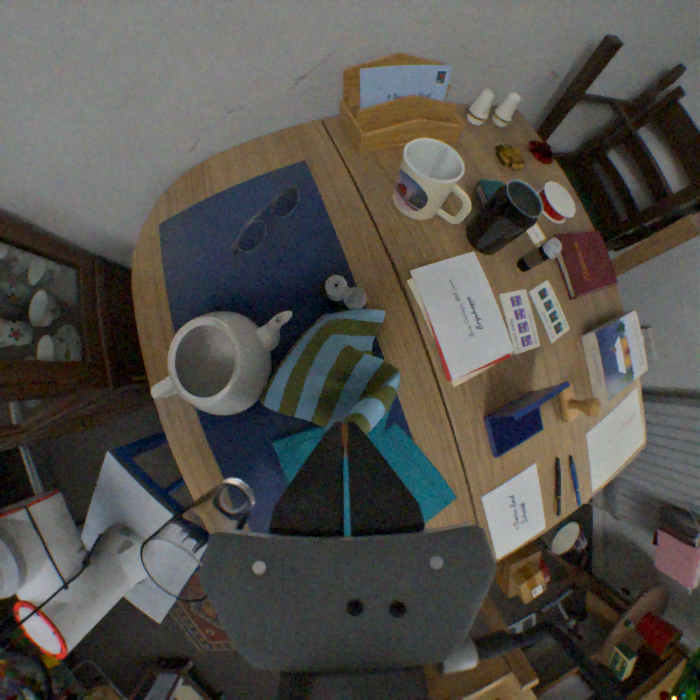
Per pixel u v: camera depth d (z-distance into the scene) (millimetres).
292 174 330
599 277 331
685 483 487
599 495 1030
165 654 915
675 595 502
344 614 58
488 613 275
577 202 357
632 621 452
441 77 249
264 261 323
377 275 331
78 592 181
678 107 264
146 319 316
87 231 339
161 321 317
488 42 234
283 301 322
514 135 358
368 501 107
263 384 276
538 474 329
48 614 135
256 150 334
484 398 330
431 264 328
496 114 336
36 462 947
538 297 339
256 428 313
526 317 336
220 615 53
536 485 326
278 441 304
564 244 329
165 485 1004
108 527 324
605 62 208
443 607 57
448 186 252
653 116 325
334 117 342
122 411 744
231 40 174
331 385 239
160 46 145
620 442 338
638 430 342
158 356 315
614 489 845
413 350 328
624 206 543
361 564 76
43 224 256
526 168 354
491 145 353
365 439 154
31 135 142
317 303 323
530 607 1044
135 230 425
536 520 323
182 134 281
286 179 330
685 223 208
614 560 894
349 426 168
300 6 159
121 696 839
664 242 254
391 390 213
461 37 227
